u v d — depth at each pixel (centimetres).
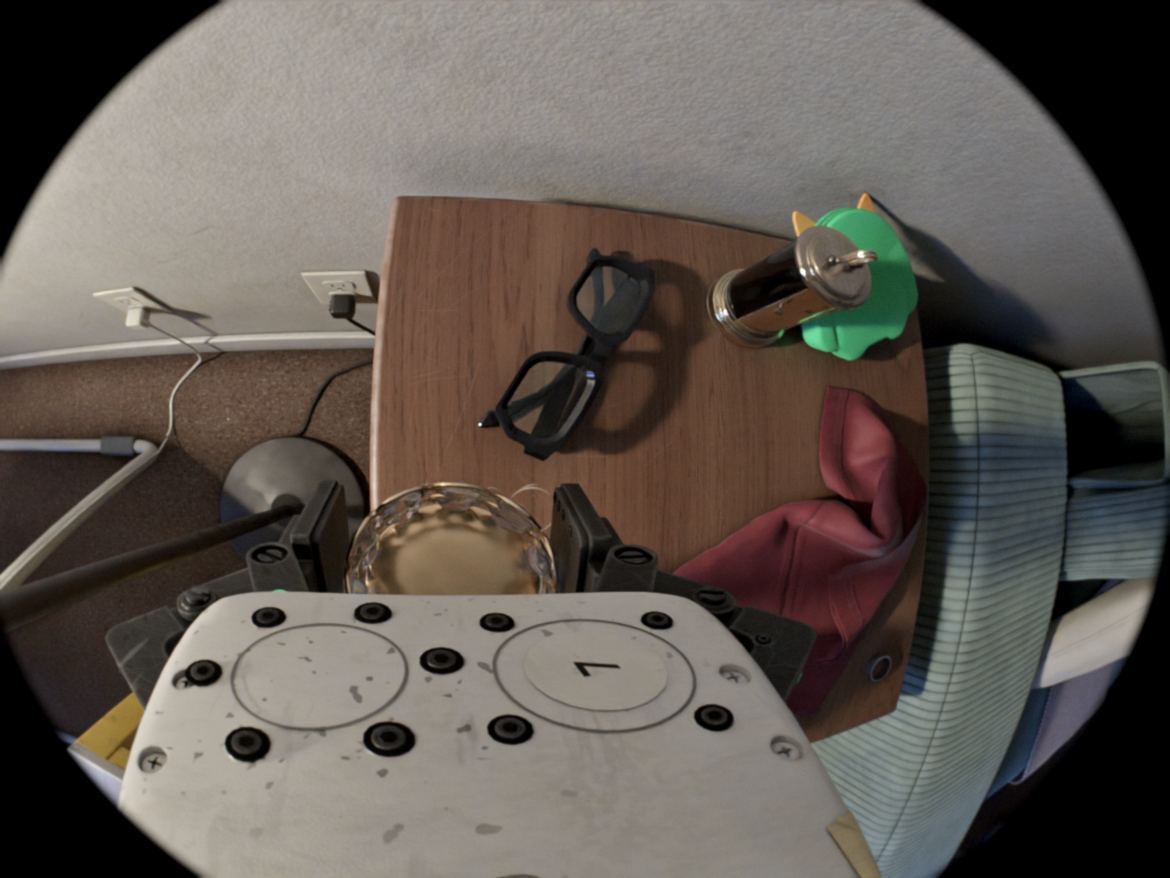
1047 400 42.2
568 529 14.3
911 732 40.6
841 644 34.2
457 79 21.0
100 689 65.9
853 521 31.5
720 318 32.4
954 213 30.3
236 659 6.3
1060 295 40.6
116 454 68.9
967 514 39.9
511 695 6.5
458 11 15.5
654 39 17.8
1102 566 38.7
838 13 13.4
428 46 17.9
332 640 7.2
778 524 32.9
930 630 42.0
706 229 33.5
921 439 37.8
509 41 18.1
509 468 30.1
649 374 32.1
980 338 66.2
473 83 21.5
